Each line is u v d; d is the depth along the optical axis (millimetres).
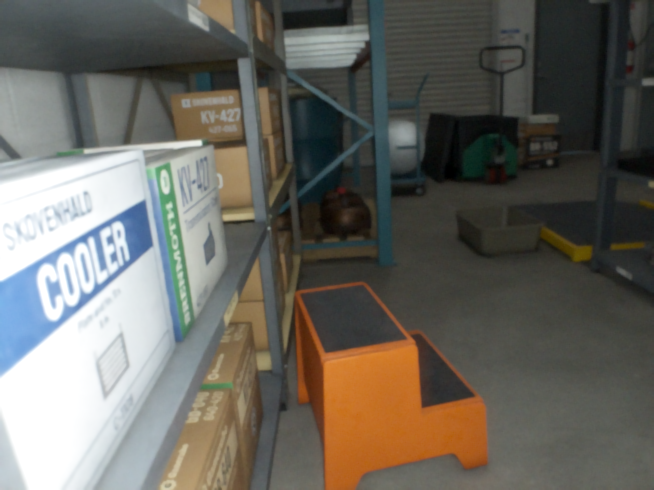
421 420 1057
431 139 5457
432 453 1089
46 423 332
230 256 999
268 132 1771
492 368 1541
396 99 6011
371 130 2386
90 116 1197
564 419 1272
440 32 5790
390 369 1003
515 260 2501
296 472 1159
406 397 1031
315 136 3635
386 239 2520
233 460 856
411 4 5685
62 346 360
